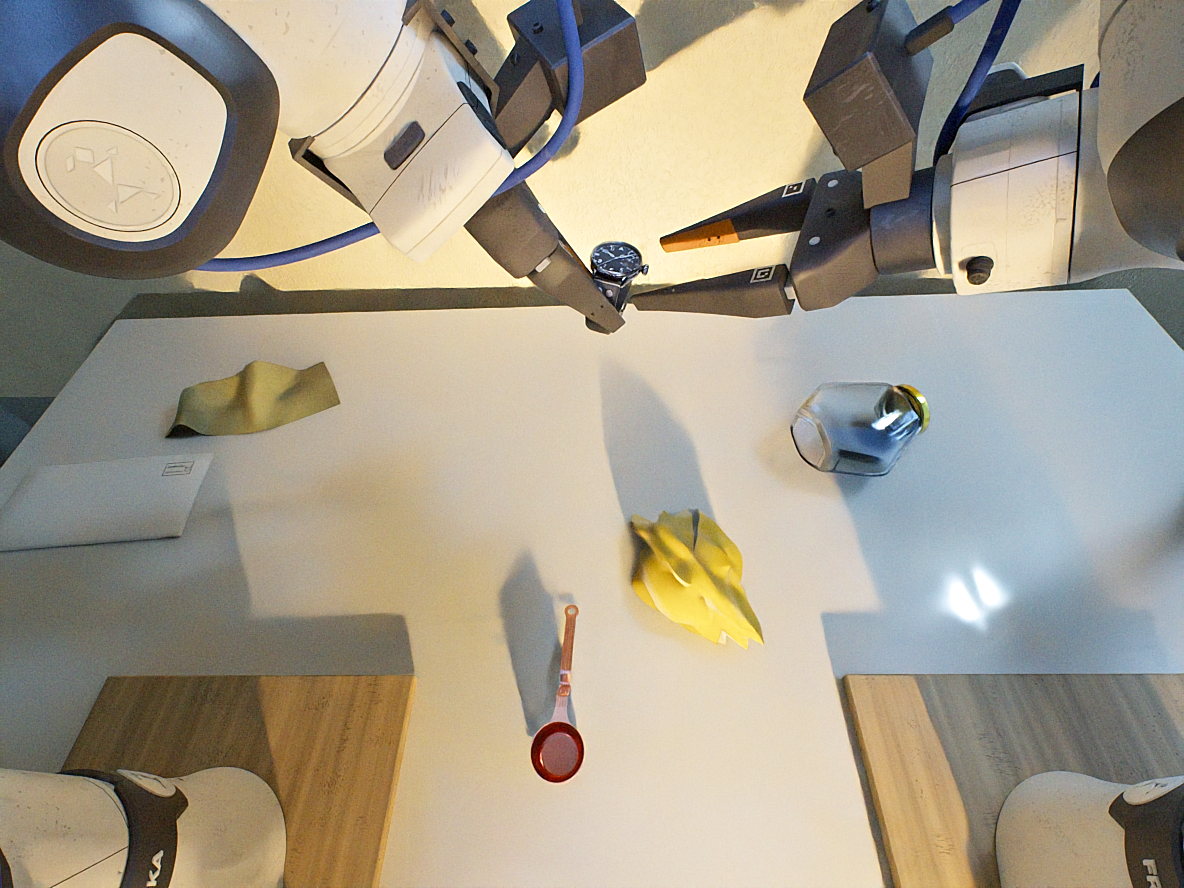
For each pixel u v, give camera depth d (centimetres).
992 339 70.5
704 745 44.8
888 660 48.0
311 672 49.6
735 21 55.0
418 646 50.6
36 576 56.7
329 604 53.4
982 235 25.9
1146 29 16.8
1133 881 29.5
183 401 66.3
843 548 54.4
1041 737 43.0
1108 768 41.6
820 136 63.7
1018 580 51.7
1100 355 68.0
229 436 66.7
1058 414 62.9
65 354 98.8
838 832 41.0
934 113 61.3
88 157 17.7
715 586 48.3
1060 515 55.4
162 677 48.9
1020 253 25.6
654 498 58.8
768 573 53.2
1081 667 46.9
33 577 56.6
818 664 48.1
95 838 28.3
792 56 57.3
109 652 51.6
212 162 19.6
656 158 66.4
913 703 44.9
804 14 54.3
